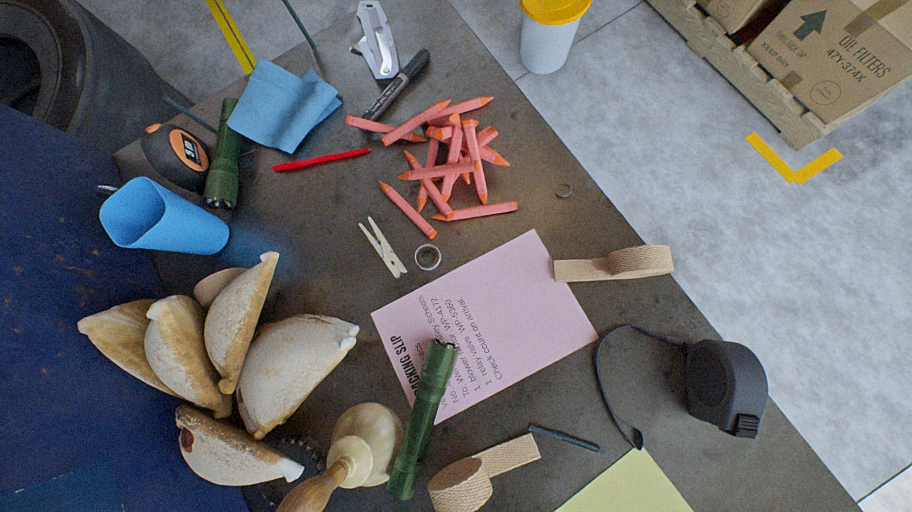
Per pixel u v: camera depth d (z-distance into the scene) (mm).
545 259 379
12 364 249
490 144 417
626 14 1560
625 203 1368
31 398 248
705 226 1318
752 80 1344
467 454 344
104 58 1103
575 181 397
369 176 423
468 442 347
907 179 1286
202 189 442
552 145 409
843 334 1193
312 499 225
